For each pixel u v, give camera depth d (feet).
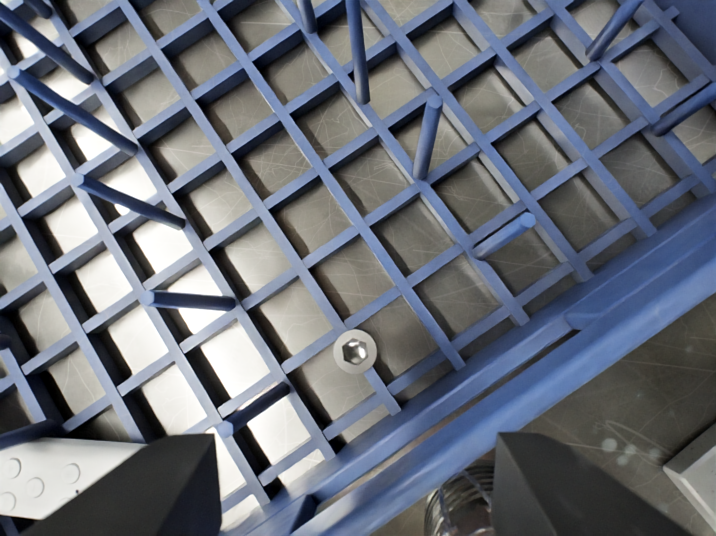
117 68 0.808
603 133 0.766
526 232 0.752
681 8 0.740
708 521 0.656
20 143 0.802
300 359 0.713
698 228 0.557
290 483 0.710
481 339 0.733
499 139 0.759
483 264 0.709
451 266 0.753
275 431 0.736
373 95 0.805
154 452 0.287
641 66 0.777
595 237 0.743
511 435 0.308
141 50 0.852
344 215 0.778
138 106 0.836
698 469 0.634
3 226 0.781
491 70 0.796
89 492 0.250
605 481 0.261
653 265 0.533
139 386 0.743
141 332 0.775
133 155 0.823
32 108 0.805
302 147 0.758
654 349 0.712
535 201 0.717
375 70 0.811
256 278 0.774
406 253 0.761
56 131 0.820
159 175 0.771
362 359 0.554
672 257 0.513
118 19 0.847
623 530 0.224
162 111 0.790
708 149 0.750
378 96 0.804
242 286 0.774
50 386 0.774
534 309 0.733
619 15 0.639
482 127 0.782
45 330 0.788
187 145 0.818
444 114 0.790
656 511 0.237
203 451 0.288
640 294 0.463
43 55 0.823
